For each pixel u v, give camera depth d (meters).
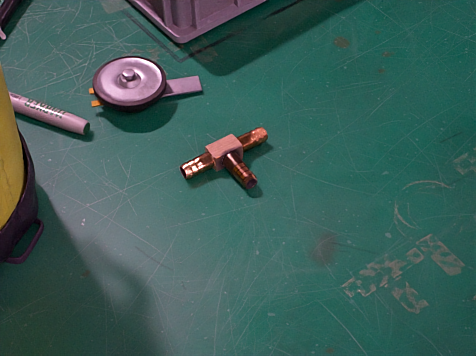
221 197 0.894
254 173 0.910
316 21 1.031
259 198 0.892
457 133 0.931
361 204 0.884
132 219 0.883
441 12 1.033
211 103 0.965
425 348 0.795
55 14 1.051
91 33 1.031
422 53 0.997
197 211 0.886
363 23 1.027
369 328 0.808
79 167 0.921
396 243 0.858
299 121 0.947
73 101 0.973
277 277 0.840
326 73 0.985
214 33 1.025
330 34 1.018
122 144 0.937
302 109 0.956
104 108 0.966
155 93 0.945
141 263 0.854
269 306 0.823
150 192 0.901
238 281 0.839
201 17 1.014
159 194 0.899
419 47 1.002
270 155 0.923
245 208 0.886
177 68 0.996
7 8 1.037
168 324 0.816
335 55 0.999
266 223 0.875
